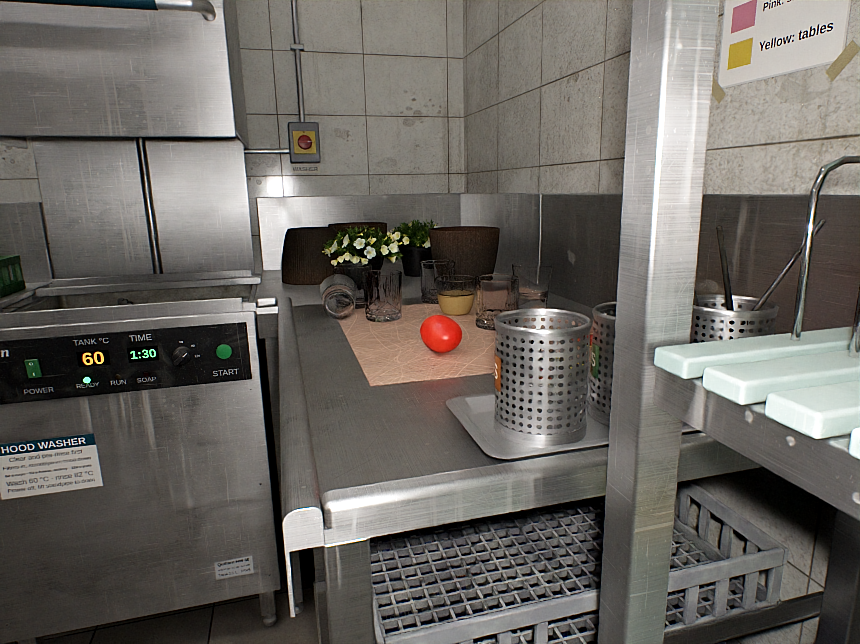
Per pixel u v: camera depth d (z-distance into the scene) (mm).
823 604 696
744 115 840
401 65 1959
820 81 721
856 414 270
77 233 1743
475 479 485
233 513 1391
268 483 1398
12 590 1288
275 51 1844
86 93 1110
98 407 1253
